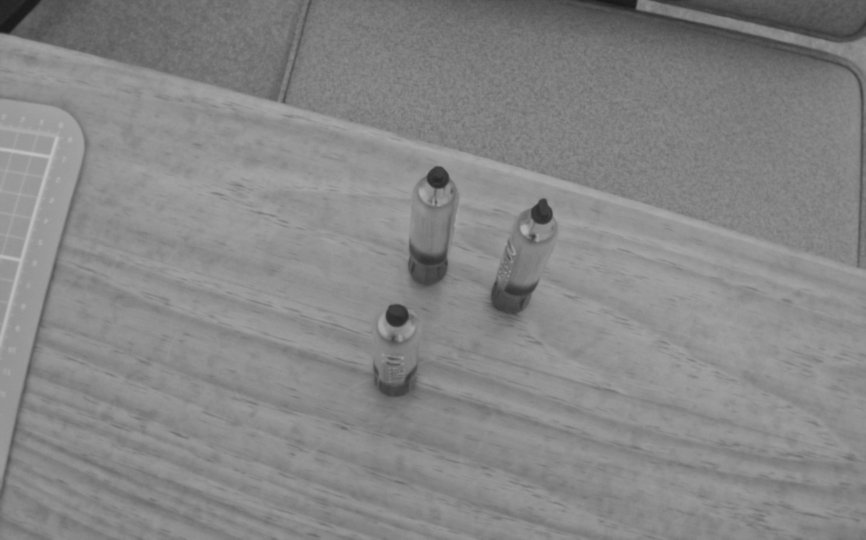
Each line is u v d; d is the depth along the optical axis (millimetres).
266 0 1363
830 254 798
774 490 455
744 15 839
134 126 494
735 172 807
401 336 376
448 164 494
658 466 457
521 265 411
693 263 485
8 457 445
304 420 457
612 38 838
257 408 457
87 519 439
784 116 832
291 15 1357
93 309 467
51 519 438
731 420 464
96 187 484
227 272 475
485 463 455
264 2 1362
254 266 476
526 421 461
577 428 461
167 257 476
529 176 494
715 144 815
